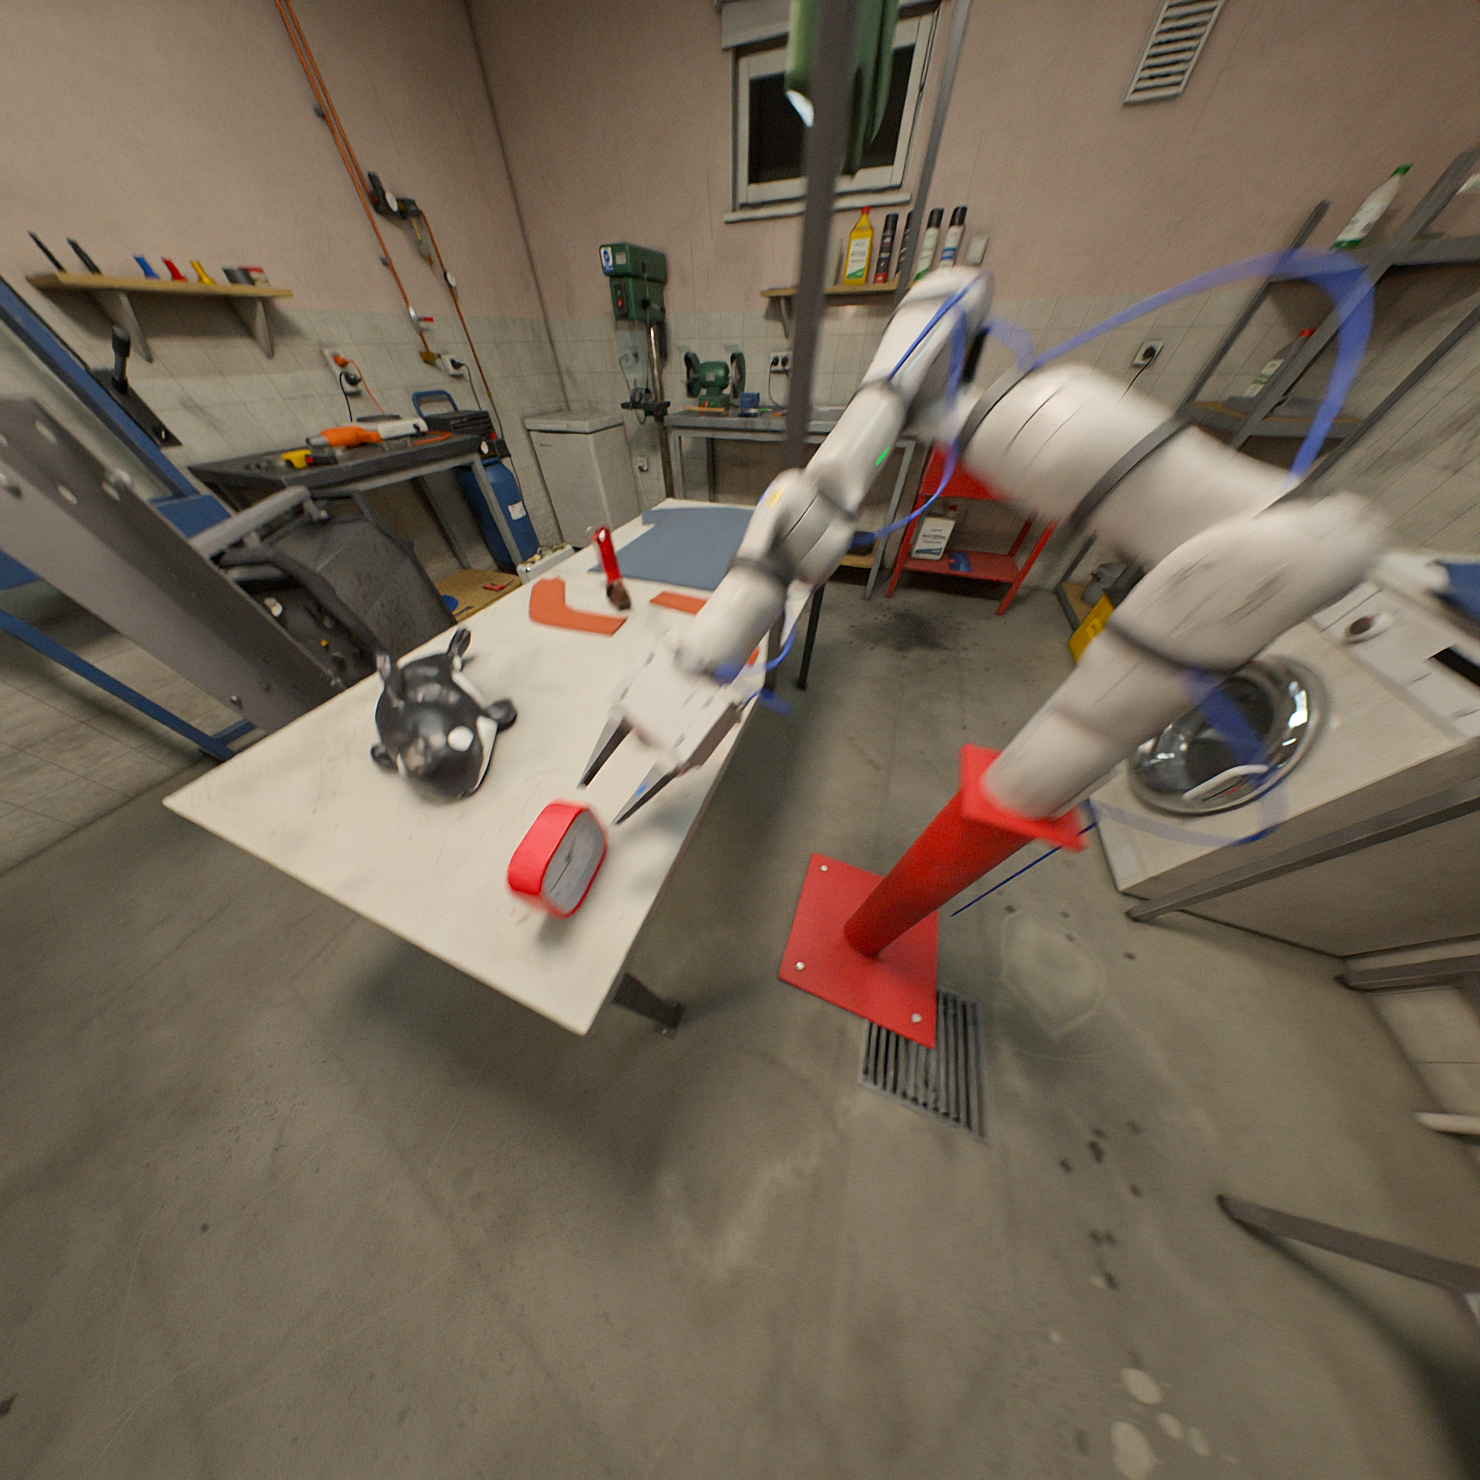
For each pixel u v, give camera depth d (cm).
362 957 107.2
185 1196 77.4
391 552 131.8
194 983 103.4
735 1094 86.6
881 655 205.3
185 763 156.7
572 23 167.5
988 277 175.5
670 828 48.3
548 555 212.5
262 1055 92.7
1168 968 102.5
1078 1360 63.6
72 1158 81.3
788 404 38.4
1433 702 64.9
